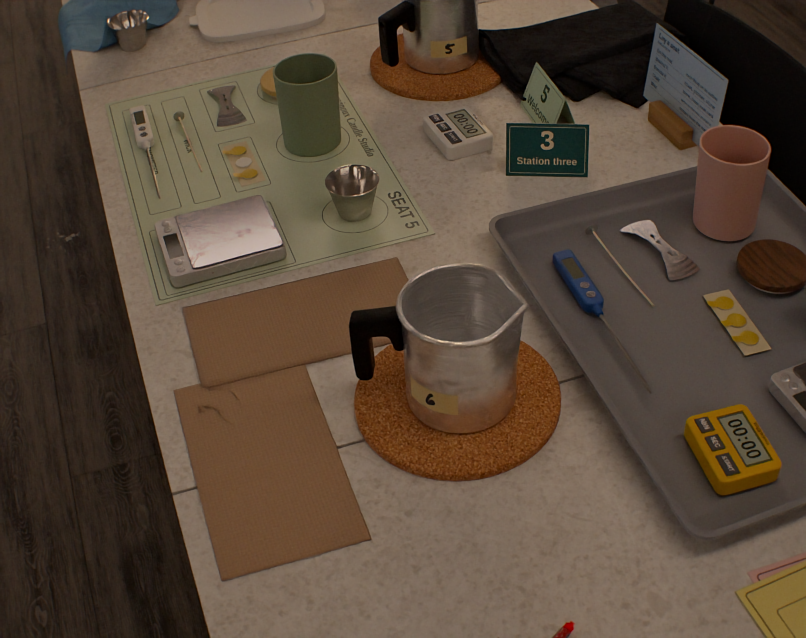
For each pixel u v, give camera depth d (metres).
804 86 1.353
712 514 0.933
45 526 1.891
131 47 1.583
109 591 1.787
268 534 0.942
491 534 0.933
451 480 0.976
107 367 2.181
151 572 1.814
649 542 0.917
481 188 1.295
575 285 1.137
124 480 1.964
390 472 0.989
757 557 0.898
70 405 2.108
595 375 1.062
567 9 1.622
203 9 1.659
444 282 1.014
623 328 1.109
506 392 0.994
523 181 1.302
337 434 1.025
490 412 0.993
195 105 1.464
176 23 1.649
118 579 1.805
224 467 0.999
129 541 1.863
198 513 0.963
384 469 0.991
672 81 1.347
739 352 1.075
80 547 1.856
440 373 0.957
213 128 1.418
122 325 2.271
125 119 1.448
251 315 1.147
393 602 0.887
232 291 1.180
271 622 0.877
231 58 1.556
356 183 1.272
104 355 2.207
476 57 1.486
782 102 1.402
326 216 1.267
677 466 0.974
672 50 1.332
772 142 1.435
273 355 1.101
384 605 0.885
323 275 1.189
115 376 2.162
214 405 1.057
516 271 1.148
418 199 1.285
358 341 0.995
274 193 1.305
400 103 1.442
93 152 1.396
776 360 1.065
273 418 1.041
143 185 1.332
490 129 1.387
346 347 1.105
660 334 1.100
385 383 1.056
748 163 1.199
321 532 0.941
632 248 1.200
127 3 1.681
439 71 1.467
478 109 1.423
